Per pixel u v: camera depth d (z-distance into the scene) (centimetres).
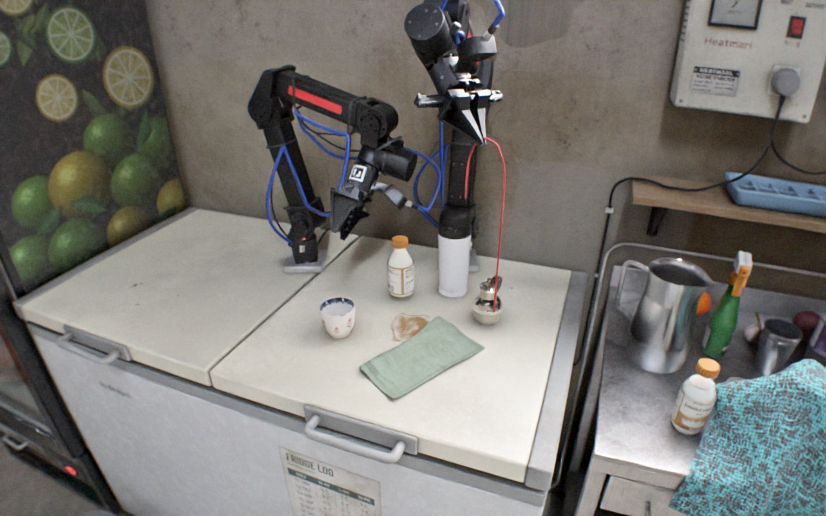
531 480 69.3
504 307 103.7
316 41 121.9
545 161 116.1
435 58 77.1
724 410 76.5
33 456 149.6
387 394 80.4
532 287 110.8
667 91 99.9
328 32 119.7
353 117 95.3
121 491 135.3
